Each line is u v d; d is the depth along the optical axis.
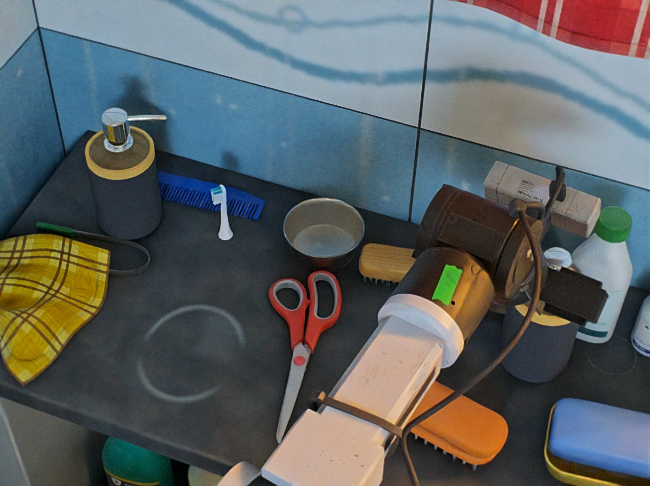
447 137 1.175
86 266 1.221
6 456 1.318
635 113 1.066
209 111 1.278
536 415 1.115
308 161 1.277
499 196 0.909
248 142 1.291
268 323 1.185
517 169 0.906
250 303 1.203
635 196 1.138
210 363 1.151
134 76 1.282
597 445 1.033
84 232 1.255
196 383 1.134
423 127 1.177
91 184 1.218
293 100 1.218
